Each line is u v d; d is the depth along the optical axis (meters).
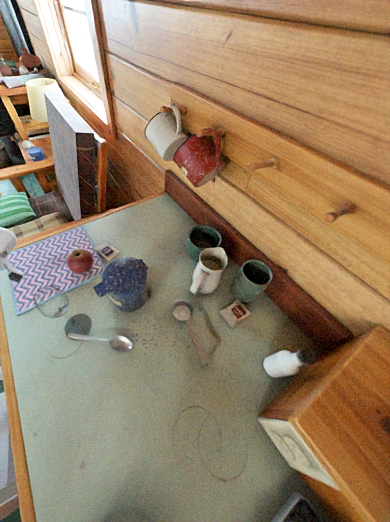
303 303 0.418
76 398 0.371
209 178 0.457
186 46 0.425
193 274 0.490
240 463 0.327
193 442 0.340
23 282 0.503
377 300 0.318
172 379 0.393
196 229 0.551
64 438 0.338
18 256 0.549
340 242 0.329
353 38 0.230
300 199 0.335
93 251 0.566
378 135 0.244
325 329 0.399
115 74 0.734
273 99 0.326
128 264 0.427
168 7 0.423
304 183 0.320
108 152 1.198
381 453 0.234
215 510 0.297
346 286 0.350
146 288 0.448
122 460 0.325
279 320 0.469
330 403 0.261
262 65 0.319
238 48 0.339
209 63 0.396
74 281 0.509
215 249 0.455
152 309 0.475
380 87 0.227
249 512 0.296
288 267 0.437
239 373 0.402
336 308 0.382
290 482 0.316
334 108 0.268
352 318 0.364
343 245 0.327
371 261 0.303
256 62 0.324
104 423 0.351
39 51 1.661
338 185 0.283
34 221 1.204
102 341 0.430
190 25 0.396
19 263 0.536
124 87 0.718
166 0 0.422
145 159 0.814
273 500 0.304
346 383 0.275
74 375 0.392
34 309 0.467
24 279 0.508
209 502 0.301
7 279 0.511
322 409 0.257
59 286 0.499
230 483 0.313
